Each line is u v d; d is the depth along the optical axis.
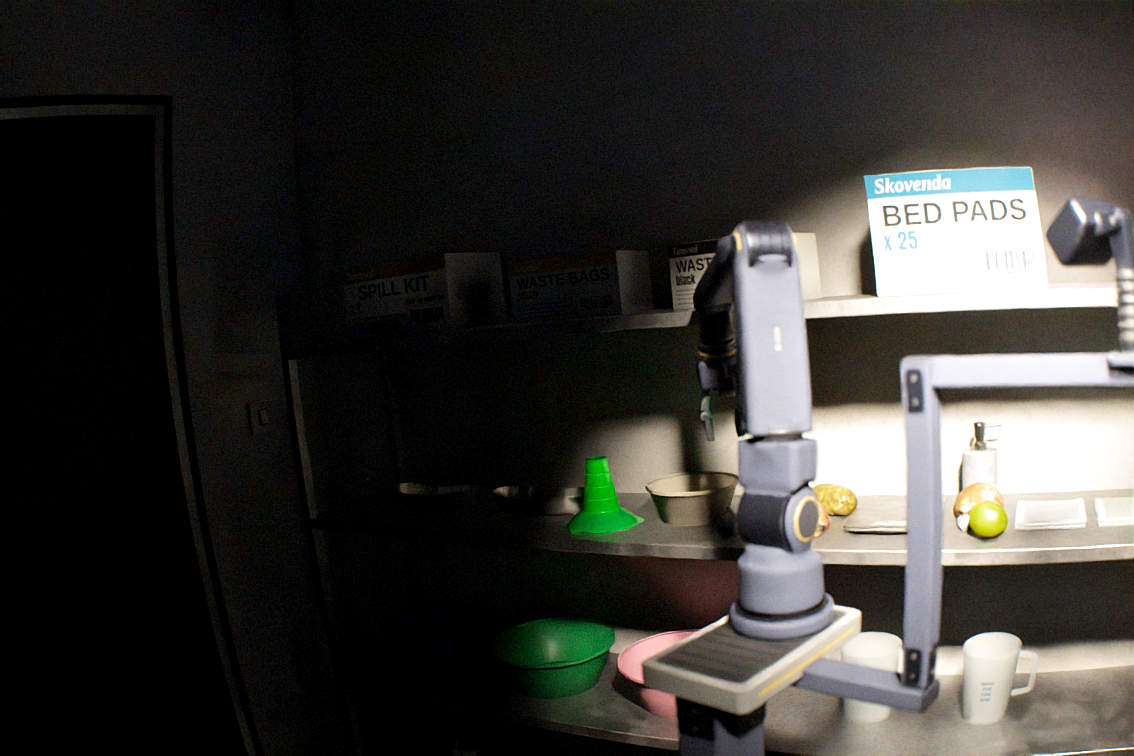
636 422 1.892
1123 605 1.366
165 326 1.934
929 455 0.790
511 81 1.918
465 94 1.987
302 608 2.294
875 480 1.638
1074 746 1.149
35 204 1.567
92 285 1.737
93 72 1.664
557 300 1.656
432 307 1.774
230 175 2.103
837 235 1.605
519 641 1.967
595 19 1.785
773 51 1.600
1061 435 1.422
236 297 2.135
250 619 2.127
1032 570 1.481
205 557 2.015
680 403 1.832
